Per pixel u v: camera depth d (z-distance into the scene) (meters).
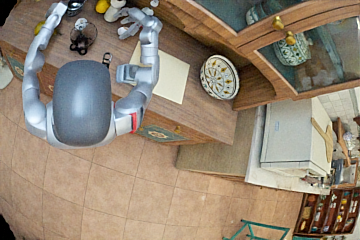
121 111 0.451
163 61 0.826
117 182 1.432
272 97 0.832
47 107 0.338
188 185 1.831
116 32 0.702
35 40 0.318
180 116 0.842
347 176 1.944
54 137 0.338
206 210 1.913
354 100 0.971
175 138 1.284
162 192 1.659
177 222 1.690
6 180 0.709
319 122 0.981
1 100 0.772
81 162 1.276
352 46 0.493
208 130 0.923
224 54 1.032
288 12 0.354
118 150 1.486
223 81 1.011
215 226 1.953
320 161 0.941
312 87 0.623
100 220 1.263
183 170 1.824
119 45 0.708
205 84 0.864
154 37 0.559
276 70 0.601
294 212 3.198
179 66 0.874
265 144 1.114
